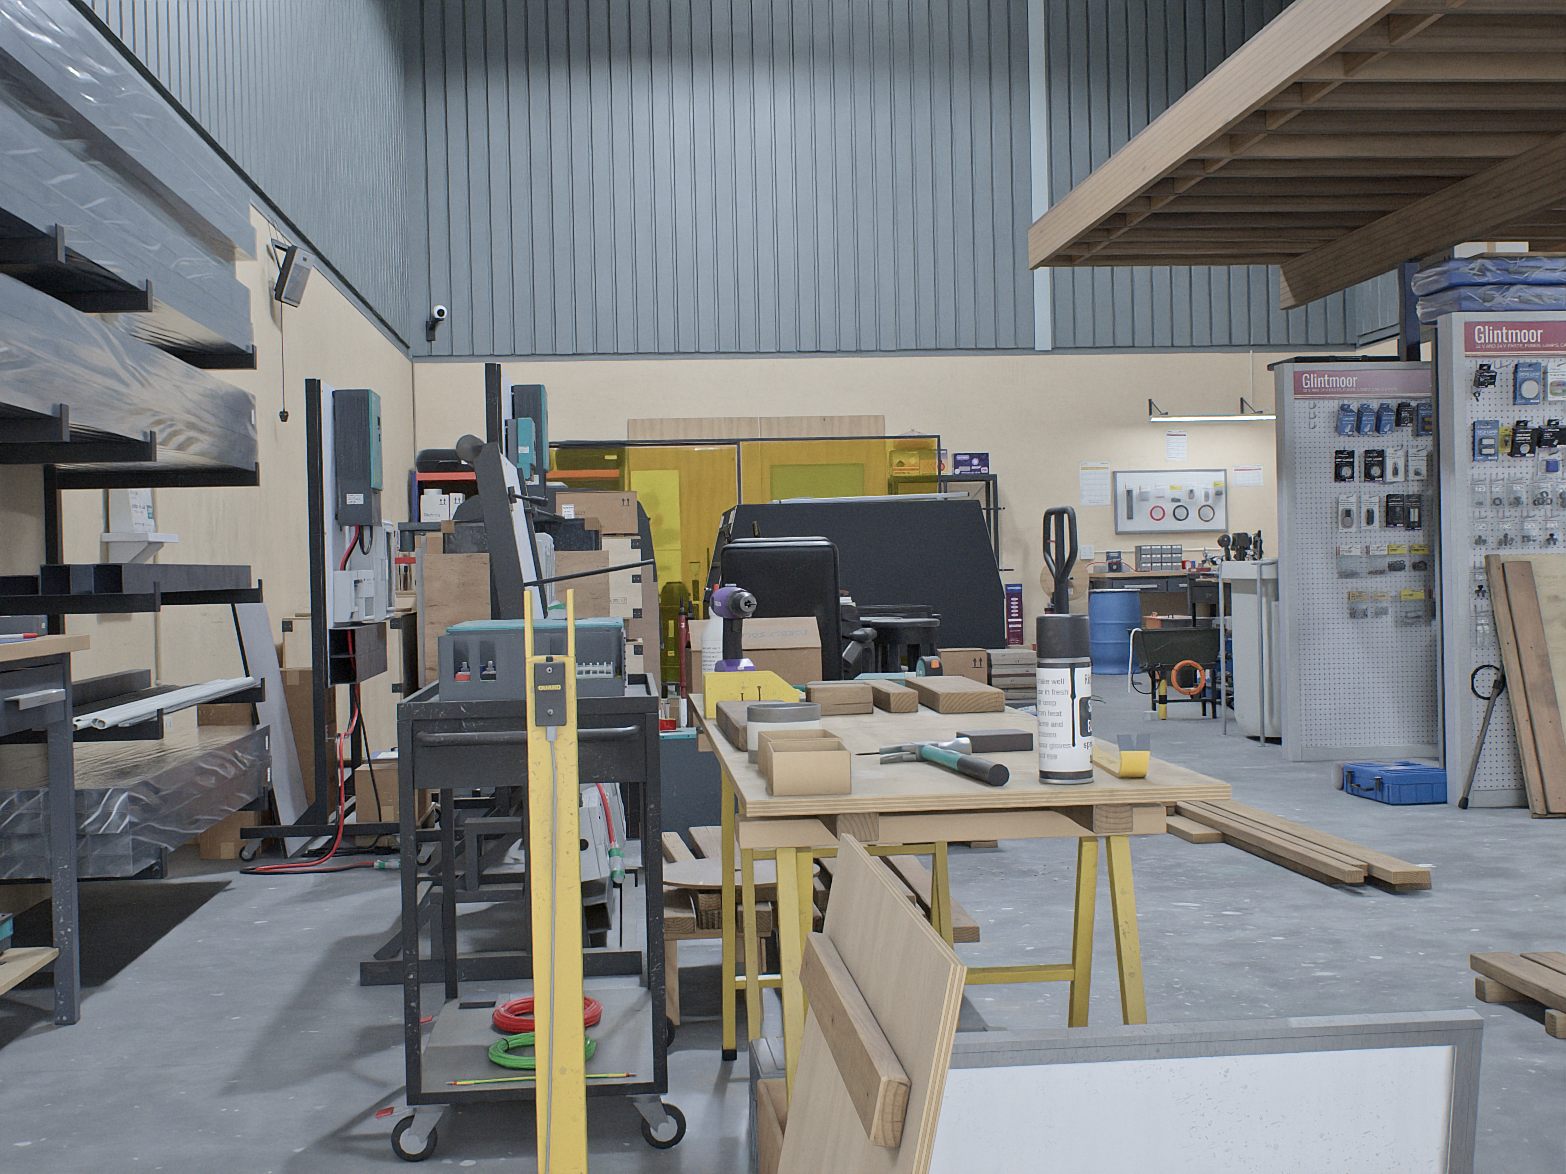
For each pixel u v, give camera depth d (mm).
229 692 5673
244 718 6637
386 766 6925
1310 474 8995
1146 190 9069
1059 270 17268
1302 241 10902
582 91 16860
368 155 14123
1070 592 16610
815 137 17061
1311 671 9002
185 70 8106
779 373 17034
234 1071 3759
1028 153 17235
